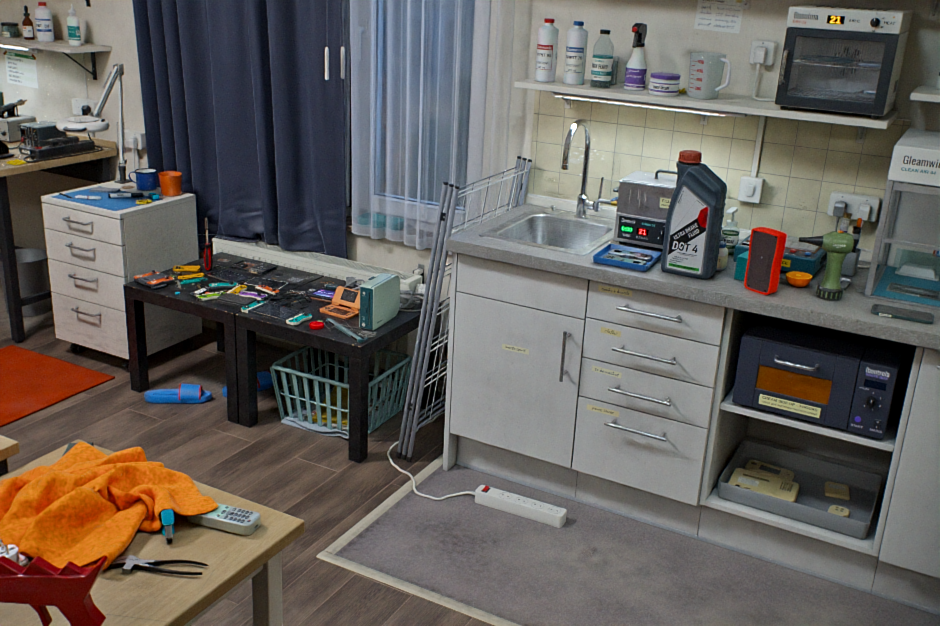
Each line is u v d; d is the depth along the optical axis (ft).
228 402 12.196
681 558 9.961
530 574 9.573
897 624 9.157
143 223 12.961
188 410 12.530
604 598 9.277
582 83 10.684
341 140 12.852
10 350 13.963
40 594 4.756
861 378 8.926
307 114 13.044
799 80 10.026
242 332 11.746
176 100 13.757
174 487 6.051
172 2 13.303
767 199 10.633
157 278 12.538
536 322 10.255
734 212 10.123
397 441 12.008
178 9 13.136
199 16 13.289
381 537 10.045
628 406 10.018
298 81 12.929
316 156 13.076
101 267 13.014
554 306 10.100
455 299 10.671
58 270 13.438
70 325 13.646
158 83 13.794
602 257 9.938
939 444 8.672
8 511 5.585
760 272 9.070
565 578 9.541
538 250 10.092
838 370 9.003
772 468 10.672
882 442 9.030
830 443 10.963
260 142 13.281
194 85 13.529
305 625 8.706
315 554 9.714
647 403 9.906
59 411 12.344
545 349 10.295
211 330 15.115
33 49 14.418
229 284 12.552
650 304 9.589
